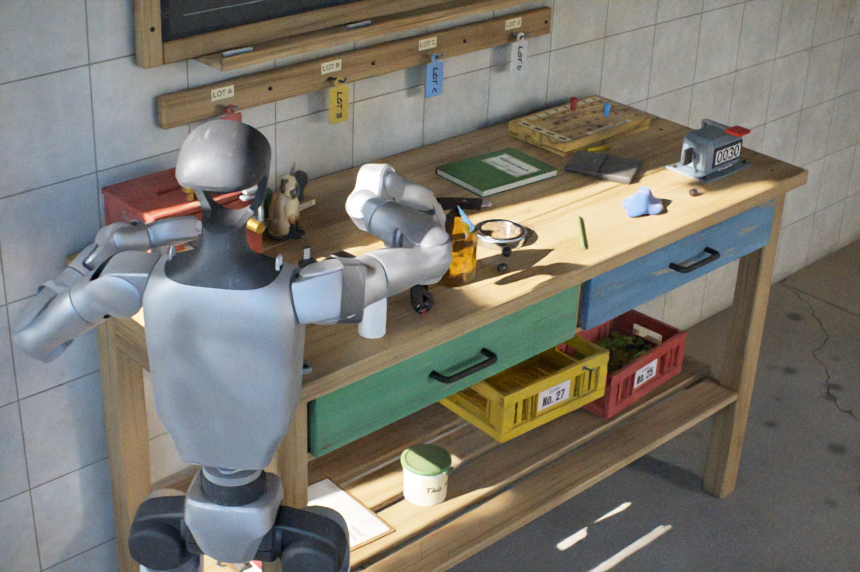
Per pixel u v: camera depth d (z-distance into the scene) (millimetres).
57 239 2346
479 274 2371
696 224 2641
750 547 3083
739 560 3038
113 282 1756
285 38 2507
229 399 1787
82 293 1788
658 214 2643
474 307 2260
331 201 2628
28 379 2407
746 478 3335
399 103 2828
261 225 2273
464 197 2675
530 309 2376
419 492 2649
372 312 2125
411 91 2840
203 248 1729
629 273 2561
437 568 2495
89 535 2644
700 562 3027
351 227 2524
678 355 3124
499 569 2979
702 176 2821
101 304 1778
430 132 2927
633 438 2917
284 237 2449
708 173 2828
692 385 3223
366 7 2622
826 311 4168
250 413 1795
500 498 2700
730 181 2817
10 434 2421
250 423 1803
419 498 2656
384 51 2710
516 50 2952
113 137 2353
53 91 2233
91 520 2634
